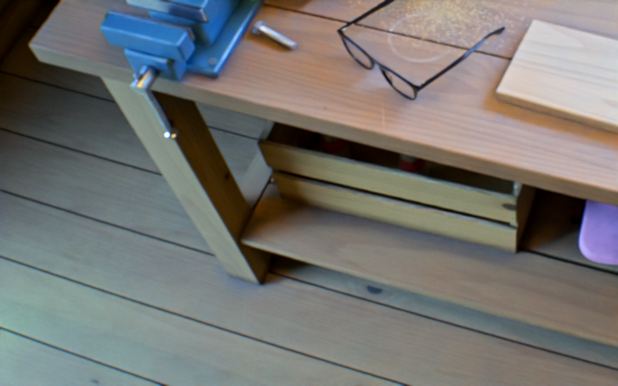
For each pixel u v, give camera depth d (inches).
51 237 83.57
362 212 72.37
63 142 88.90
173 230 83.31
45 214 84.86
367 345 76.70
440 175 74.50
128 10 52.21
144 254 82.19
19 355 77.71
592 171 45.18
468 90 48.06
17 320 79.44
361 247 71.98
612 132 46.18
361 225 72.97
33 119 90.52
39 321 79.30
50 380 76.41
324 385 75.10
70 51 50.92
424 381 74.82
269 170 77.03
